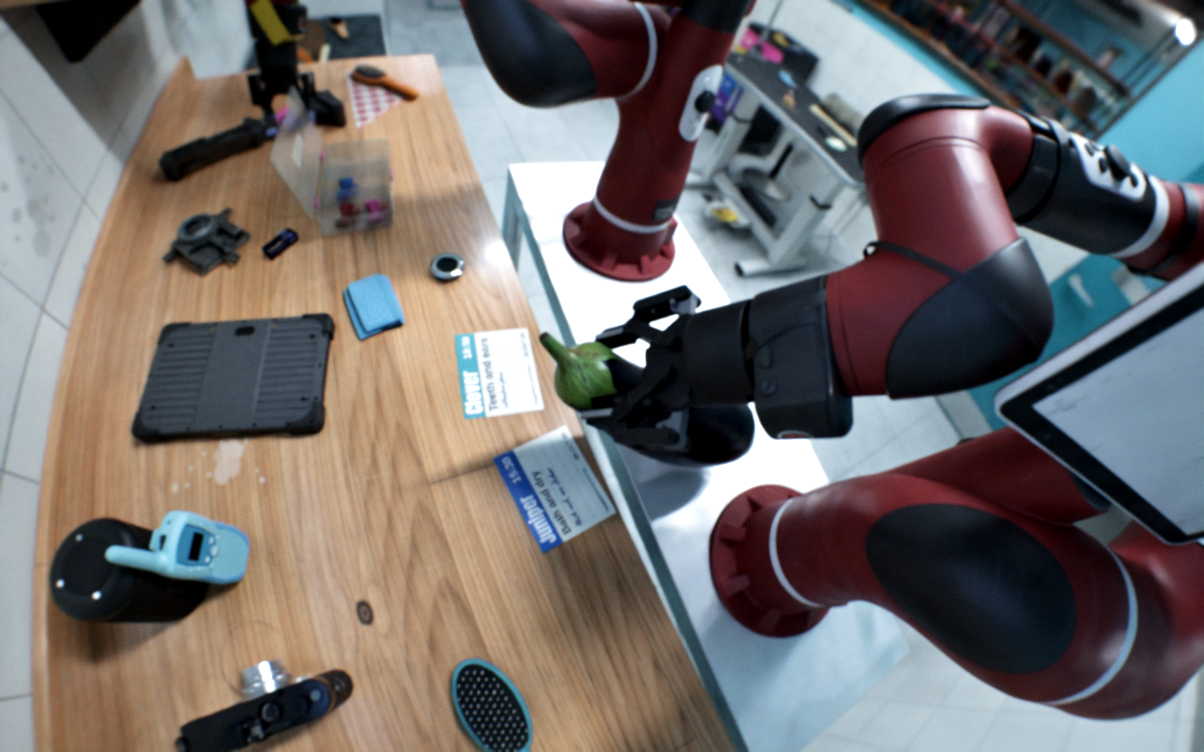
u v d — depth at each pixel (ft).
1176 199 0.786
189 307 1.442
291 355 1.451
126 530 0.757
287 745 0.879
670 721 1.246
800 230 6.547
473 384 1.696
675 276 2.451
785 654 1.526
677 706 1.280
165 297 1.419
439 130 2.495
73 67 1.056
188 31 2.102
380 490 1.382
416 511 1.388
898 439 6.383
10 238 0.804
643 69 1.524
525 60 1.247
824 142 5.209
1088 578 0.580
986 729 2.362
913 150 0.692
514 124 7.782
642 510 1.716
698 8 1.314
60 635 0.686
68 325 1.050
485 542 1.408
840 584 1.108
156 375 1.212
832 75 7.878
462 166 2.362
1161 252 0.859
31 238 0.892
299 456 1.339
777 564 1.423
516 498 1.518
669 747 1.196
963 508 0.805
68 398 0.959
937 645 0.766
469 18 1.231
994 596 0.633
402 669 1.114
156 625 0.895
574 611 1.372
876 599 0.943
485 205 2.240
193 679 0.868
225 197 1.771
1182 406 0.428
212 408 1.244
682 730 1.237
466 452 1.552
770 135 9.471
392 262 1.880
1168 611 0.579
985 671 0.652
